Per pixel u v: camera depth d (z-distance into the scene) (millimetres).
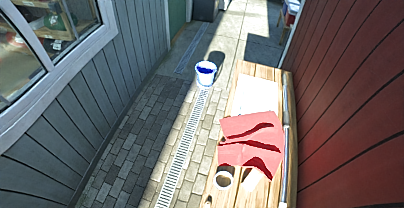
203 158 1846
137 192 1583
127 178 1663
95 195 1515
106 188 1575
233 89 1280
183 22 3609
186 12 3580
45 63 948
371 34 530
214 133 2043
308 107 990
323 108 800
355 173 475
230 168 914
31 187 986
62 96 1151
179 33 3422
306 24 1238
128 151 1857
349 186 483
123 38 1736
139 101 2305
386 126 412
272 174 885
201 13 3661
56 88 1074
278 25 3831
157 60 2686
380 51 481
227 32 3517
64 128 1221
